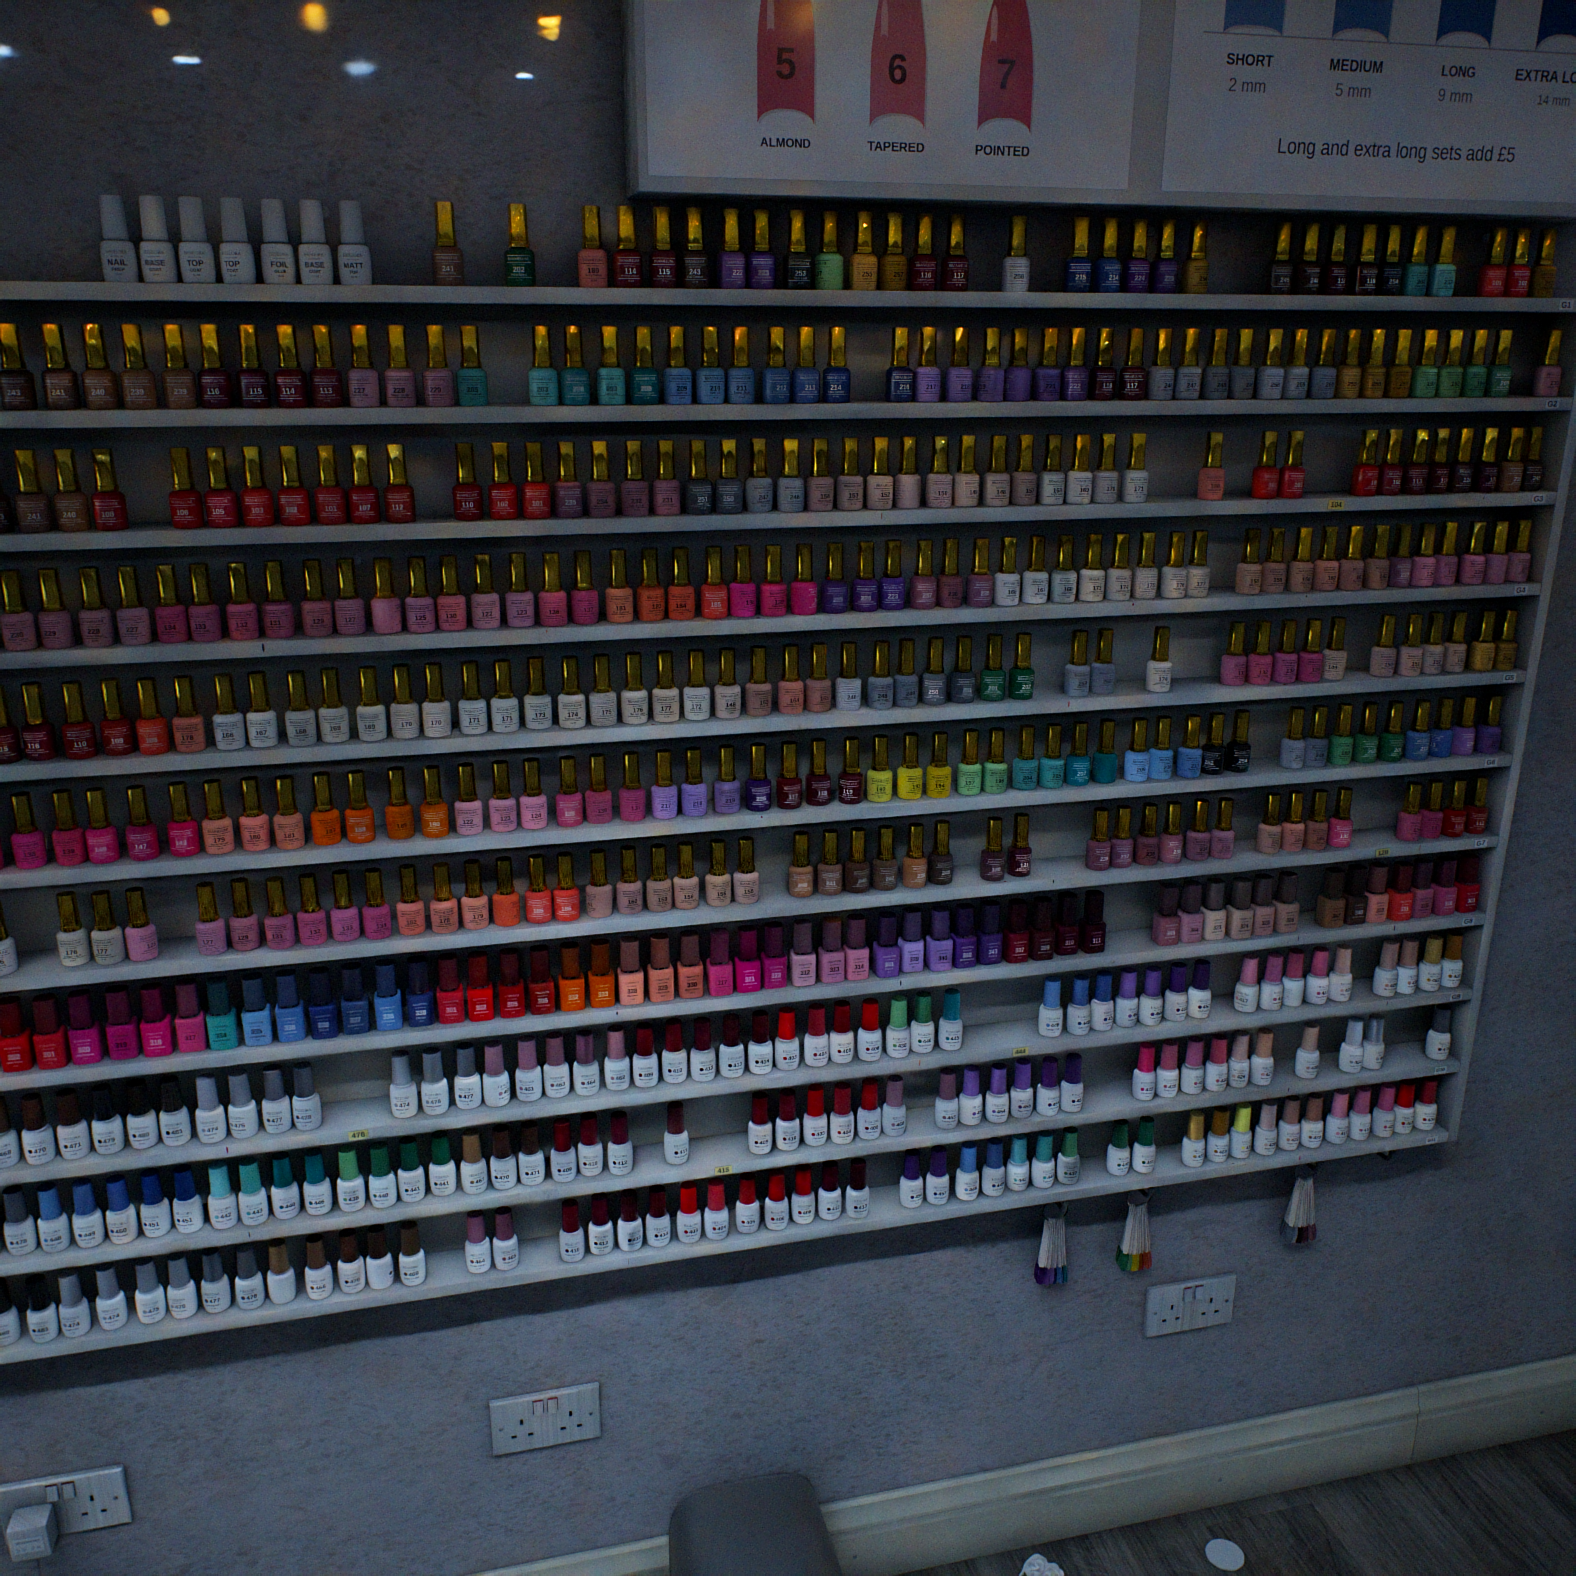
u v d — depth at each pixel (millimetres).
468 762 1580
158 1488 1811
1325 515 1800
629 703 1587
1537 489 1800
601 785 1612
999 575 1657
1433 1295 2283
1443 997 2000
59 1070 1543
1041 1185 1939
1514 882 2065
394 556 1533
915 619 1629
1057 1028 1864
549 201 1468
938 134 1457
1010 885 1768
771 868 1757
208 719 1536
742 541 1623
